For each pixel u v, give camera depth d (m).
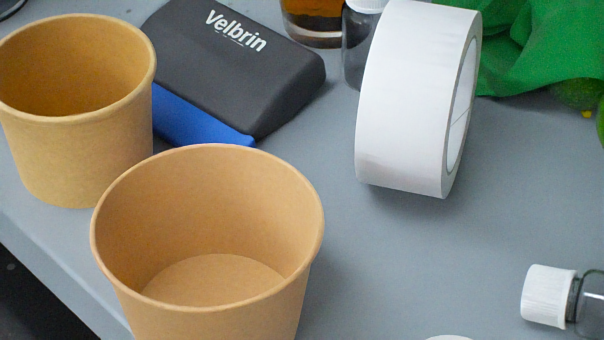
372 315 0.671
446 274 0.691
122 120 0.700
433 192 0.698
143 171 0.652
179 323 0.593
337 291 0.684
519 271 0.691
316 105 0.798
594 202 0.729
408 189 0.705
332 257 0.702
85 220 0.728
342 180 0.748
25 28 0.739
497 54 0.824
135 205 0.657
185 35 0.806
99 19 0.746
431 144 0.669
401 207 0.730
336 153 0.765
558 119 0.783
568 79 0.757
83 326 1.555
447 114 0.661
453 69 0.662
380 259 0.701
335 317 0.671
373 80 0.670
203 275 0.686
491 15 0.809
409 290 0.683
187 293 0.677
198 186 0.672
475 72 0.744
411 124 0.668
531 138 0.770
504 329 0.662
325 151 0.766
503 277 0.689
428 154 0.672
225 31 0.803
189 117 0.776
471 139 0.771
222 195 0.676
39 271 0.739
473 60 0.736
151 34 0.814
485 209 0.727
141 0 0.886
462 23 0.680
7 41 0.732
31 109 0.767
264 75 0.774
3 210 0.737
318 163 0.759
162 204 0.670
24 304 1.584
